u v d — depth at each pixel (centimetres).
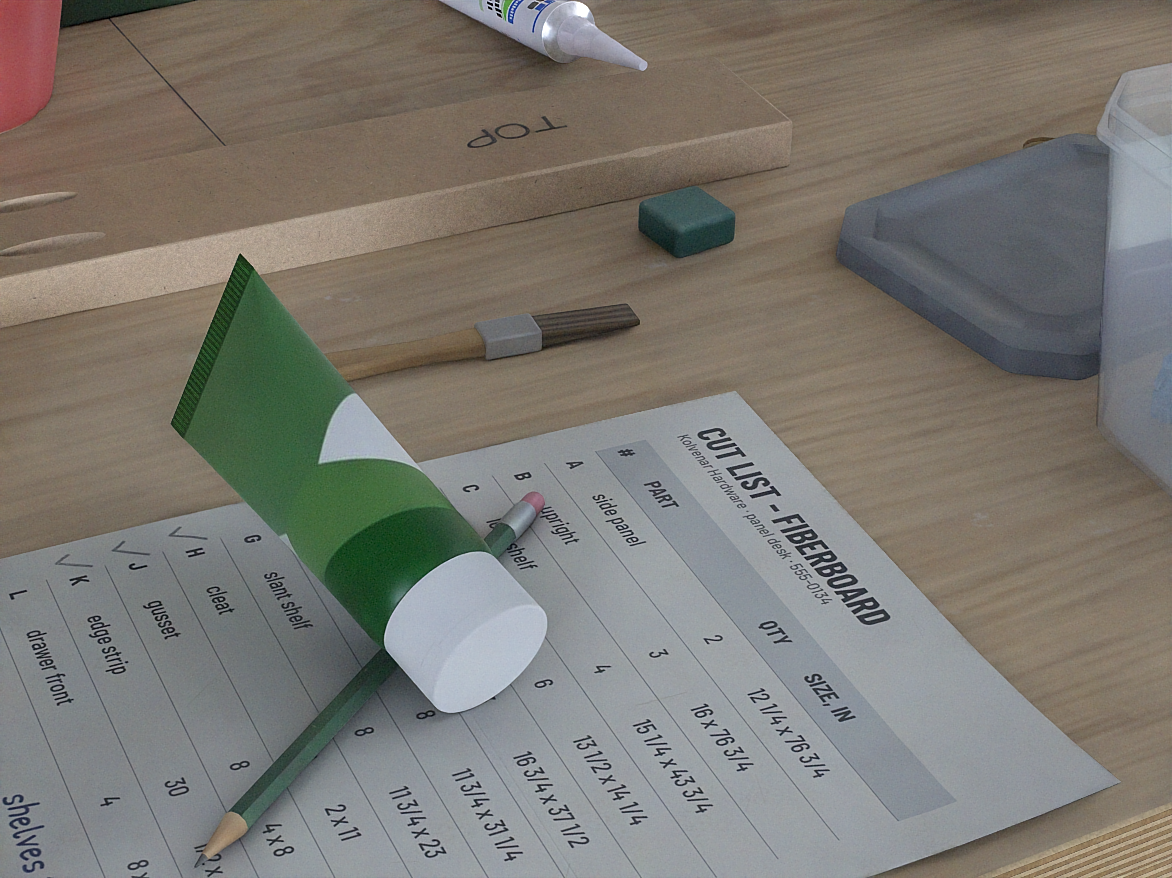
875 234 88.8
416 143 91.8
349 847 63.3
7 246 84.8
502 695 68.3
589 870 62.6
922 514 76.1
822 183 93.9
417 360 82.1
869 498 76.7
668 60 102.7
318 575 68.8
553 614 71.4
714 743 66.9
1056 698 68.9
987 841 64.0
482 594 65.6
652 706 68.1
